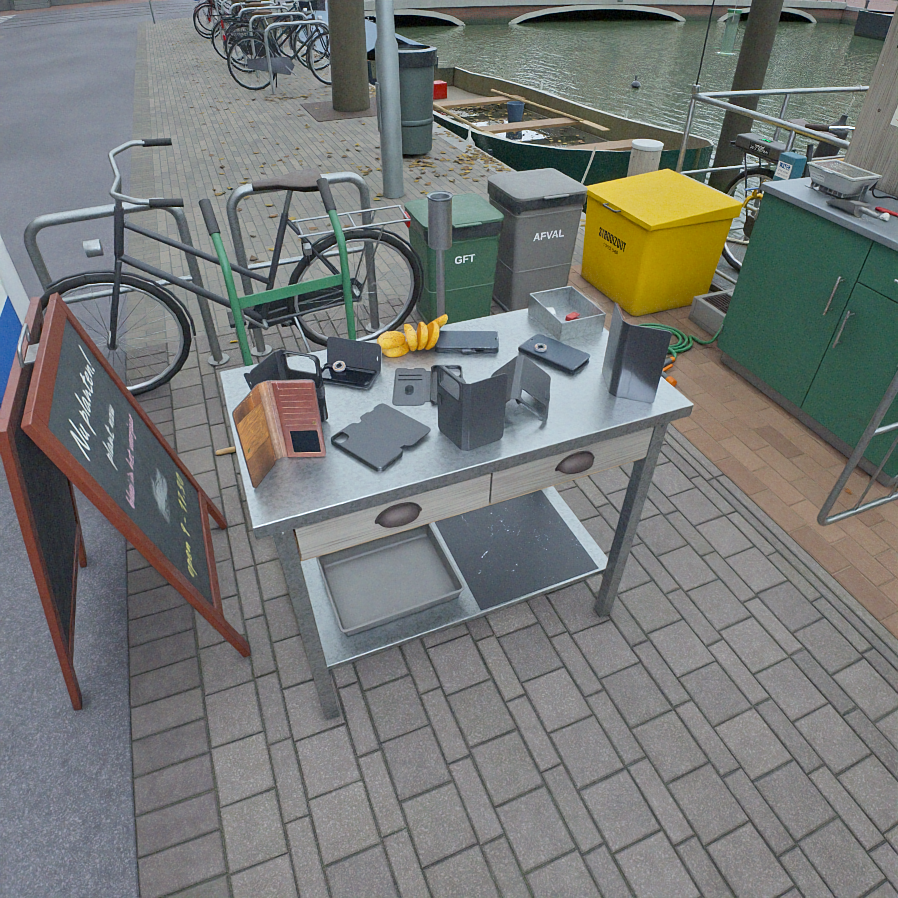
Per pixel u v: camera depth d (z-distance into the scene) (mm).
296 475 1217
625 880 1400
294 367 1512
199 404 2826
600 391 1436
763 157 3440
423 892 1382
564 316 1708
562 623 1949
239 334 1777
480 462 1247
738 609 1976
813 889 1365
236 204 2671
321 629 1698
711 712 1713
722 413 2778
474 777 1585
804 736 1654
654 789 1555
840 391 2456
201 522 1985
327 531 1235
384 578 1828
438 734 1672
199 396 2877
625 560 1787
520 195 2966
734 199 3249
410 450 1275
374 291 3192
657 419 1379
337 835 1474
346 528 1251
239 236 2760
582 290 3705
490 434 1277
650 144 4342
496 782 1574
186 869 1407
